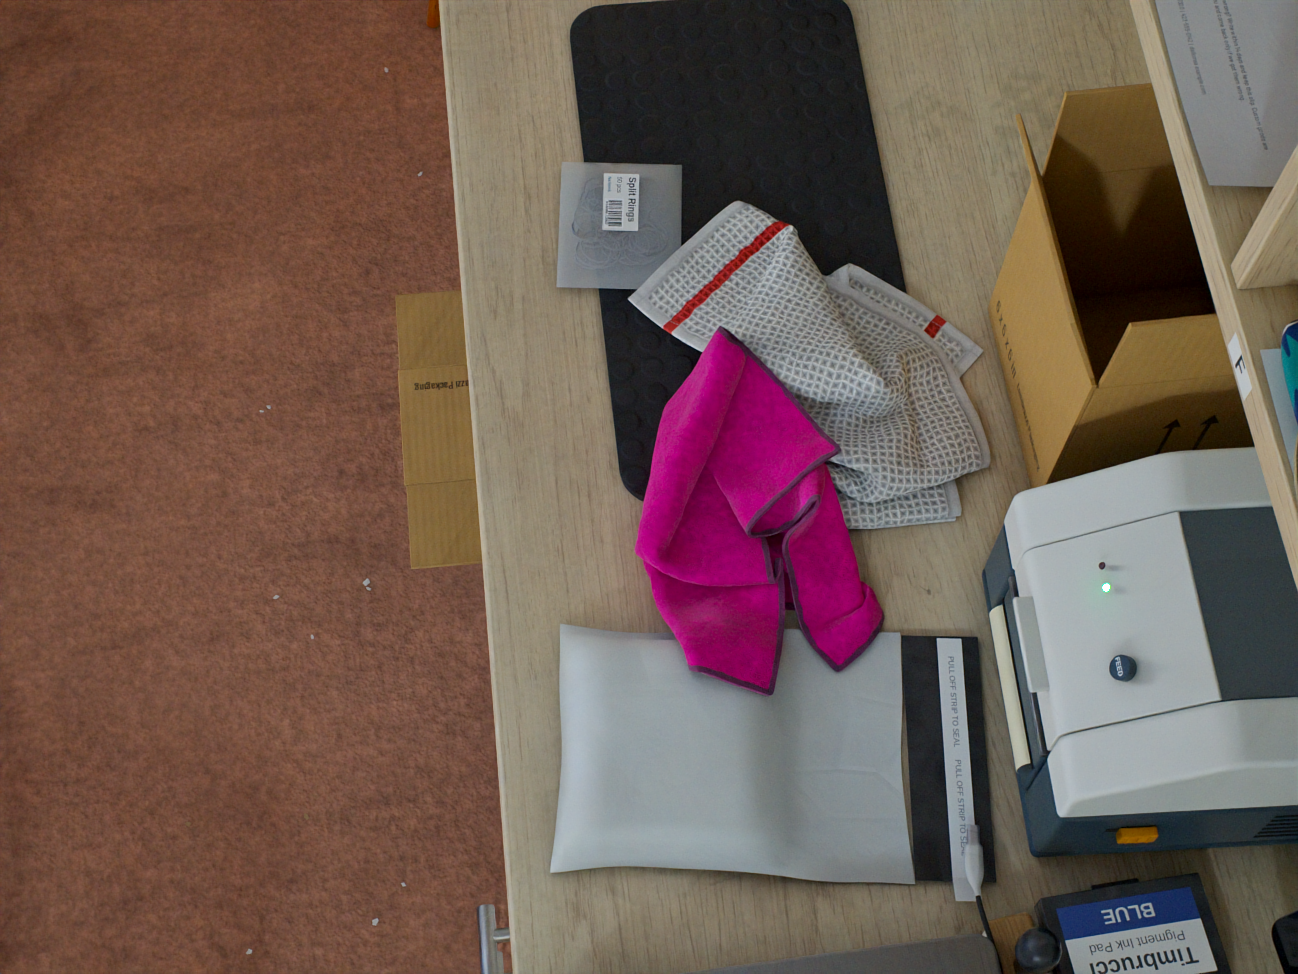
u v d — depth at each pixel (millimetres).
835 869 1177
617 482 1299
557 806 1194
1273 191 731
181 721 2169
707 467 1292
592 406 1325
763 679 1202
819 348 1297
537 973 1147
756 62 1461
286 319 2416
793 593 1247
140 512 2288
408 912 2076
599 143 1423
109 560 2258
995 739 1221
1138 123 1194
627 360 1338
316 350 2396
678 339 1347
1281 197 725
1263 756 1043
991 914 1170
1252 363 759
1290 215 729
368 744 2162
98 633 2216
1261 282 771
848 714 1224
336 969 2047
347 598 2243
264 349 2395
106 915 2069
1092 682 1096
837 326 1317
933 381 1328
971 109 1450
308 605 2238
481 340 1348
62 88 2571
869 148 1427
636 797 1169
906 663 1239
